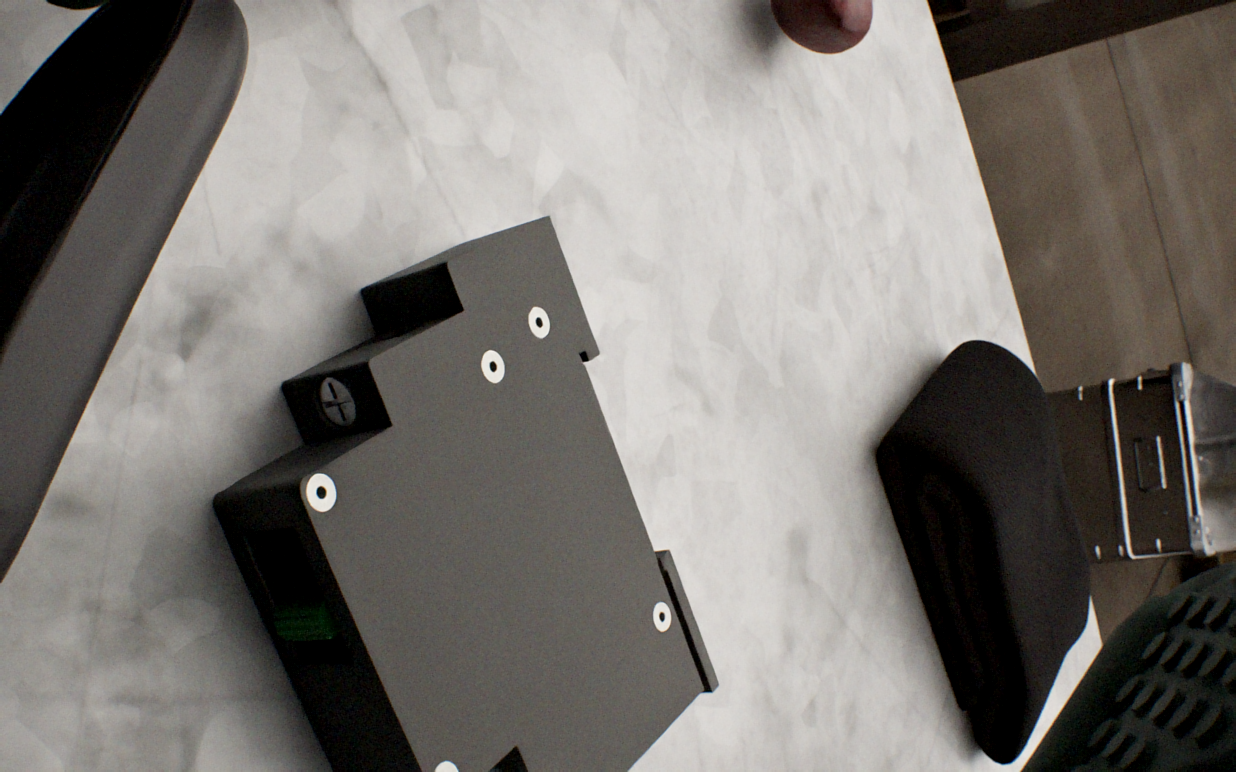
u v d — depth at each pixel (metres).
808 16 0.276
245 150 0.172
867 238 0.313
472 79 0.210
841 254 0.301
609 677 0.185
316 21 0.186
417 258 0.194
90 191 0.090
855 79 0.324
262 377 0.168
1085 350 3.218
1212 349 4.416
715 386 0.250
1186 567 3.699
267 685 0.160
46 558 0.140
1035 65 3.313
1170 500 2.629
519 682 0.170
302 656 0.161
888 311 0.315
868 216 0.316
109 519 0.147
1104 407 2.735
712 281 0.256
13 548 0.082
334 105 0.186
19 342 0.084
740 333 0.261
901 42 0.352
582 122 0.232
